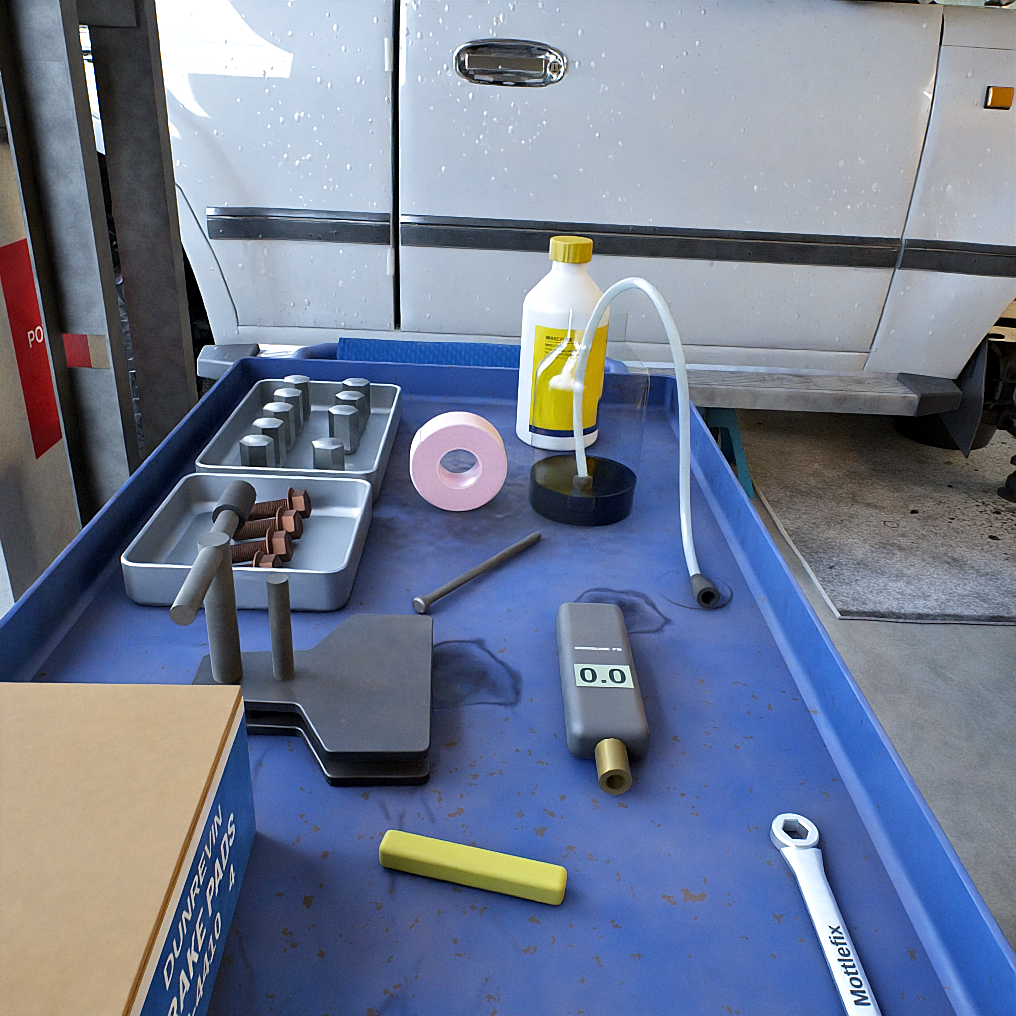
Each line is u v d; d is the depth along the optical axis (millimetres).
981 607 2195
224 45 1853
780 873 367
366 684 433
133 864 264
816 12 1864
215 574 403
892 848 377
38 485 874
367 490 608
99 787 291
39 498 877
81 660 473
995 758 1702
